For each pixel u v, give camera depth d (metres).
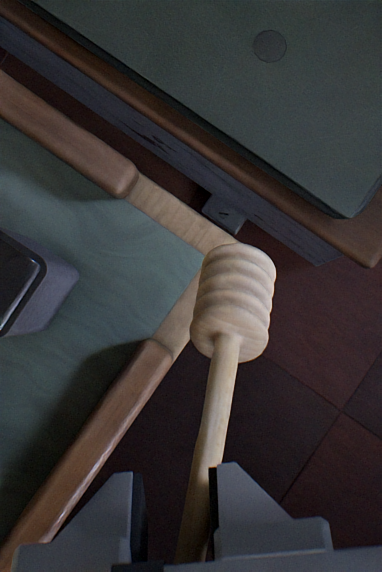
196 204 1.224
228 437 1.190
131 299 0.480
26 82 1.243
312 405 1.195
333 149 0.761
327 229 0.782
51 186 0.486
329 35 0.772
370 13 0.774
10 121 0.467
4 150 0.489
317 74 0.768
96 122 1.237
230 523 0.258
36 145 0.489
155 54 0.770
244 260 0.335
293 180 0.758
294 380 1.198
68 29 0.781
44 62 1.083
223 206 1.203
